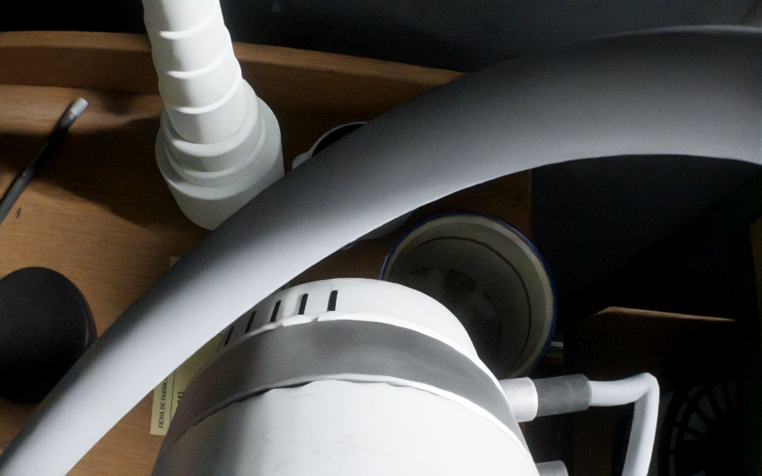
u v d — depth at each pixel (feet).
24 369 0.923
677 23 1.074
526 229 1.216
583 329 2.465
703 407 2.004
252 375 0.304
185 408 0.323
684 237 1.672
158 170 1.175
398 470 0.225
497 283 1.072
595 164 1.670
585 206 1.941
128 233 1.122
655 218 1.960
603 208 1.938
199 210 1.047
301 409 0.263
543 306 0.910
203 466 0.245
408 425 0.256
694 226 1.620
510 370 0.913
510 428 0.313
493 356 1.099
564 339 2.590
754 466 1.155
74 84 1.206
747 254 1.356
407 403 0.273
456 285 1.140
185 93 0.791
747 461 1.191
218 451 0.251
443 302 1.125
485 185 1.241
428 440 0.249
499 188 1.242
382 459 0.231
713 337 2.516
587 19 1.120
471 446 0.258
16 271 0.979
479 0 1.117
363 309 0.454
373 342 0.324
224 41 0.770
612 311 2.508
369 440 0.242
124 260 1.103
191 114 0.832
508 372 0.905
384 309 0.459
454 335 0.468
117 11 1.220
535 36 1.195
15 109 1.191
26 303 0.964
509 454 0.276
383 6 1.166
